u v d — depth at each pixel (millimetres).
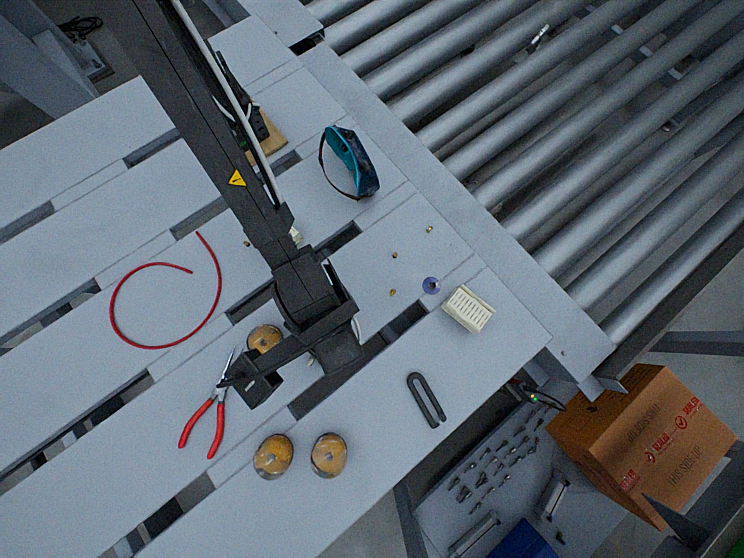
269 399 493
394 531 1105
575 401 991
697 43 955
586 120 858
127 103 639
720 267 689
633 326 710
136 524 447
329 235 568
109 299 532
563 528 922
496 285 546
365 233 569
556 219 1430
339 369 326
